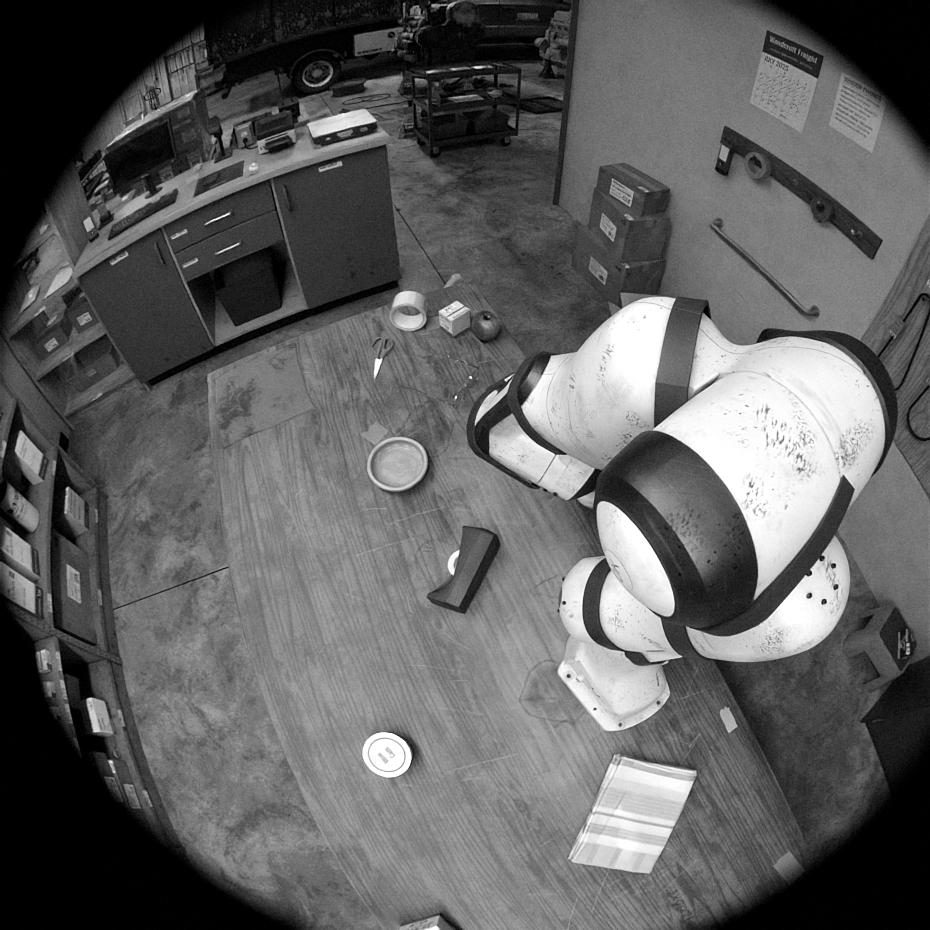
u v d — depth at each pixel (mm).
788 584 206
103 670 1273
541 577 877
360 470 985
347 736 696
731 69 1364
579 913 506
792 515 188
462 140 3649
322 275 2278
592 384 310
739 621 214
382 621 819
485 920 498
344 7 4431
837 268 1454
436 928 439
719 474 192
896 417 215
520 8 5571
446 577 871
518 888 544
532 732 720
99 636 1352
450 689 759
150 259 1637
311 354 1159
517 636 816
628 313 286
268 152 1789
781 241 1677
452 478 983
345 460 996
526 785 665
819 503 191
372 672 766
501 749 702
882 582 1645
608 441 331
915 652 1426
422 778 665
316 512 929
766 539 187
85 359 2125
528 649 803
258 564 859
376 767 636
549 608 845
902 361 1287
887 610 1465
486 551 837
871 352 219
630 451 224
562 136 2761
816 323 1684
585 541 918
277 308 2382
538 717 736
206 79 7386
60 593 1198
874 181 1075
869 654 1435
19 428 1210
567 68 2289
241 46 4183
